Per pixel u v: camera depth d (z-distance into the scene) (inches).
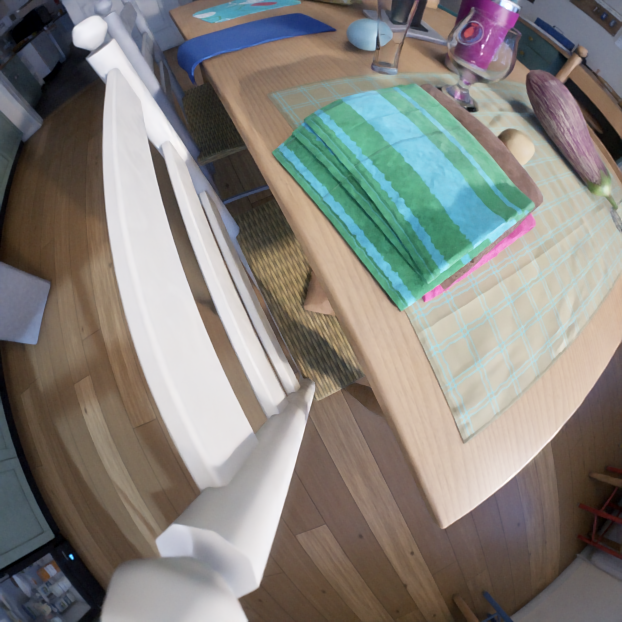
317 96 9.65
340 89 9.79
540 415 7.49
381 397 7.75
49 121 48.88
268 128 9.25
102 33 3.23
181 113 45.26
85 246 39.54
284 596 29.74
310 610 29.05
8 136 35.96
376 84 9.98
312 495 33.66
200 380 4.07
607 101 7.92
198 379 4.02
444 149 7.32
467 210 6.86
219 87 9.88
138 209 4.30
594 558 20.45
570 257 8.64
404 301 7.83
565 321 8.10
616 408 35.27
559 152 10.03
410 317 8.00
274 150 8.86
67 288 38.11
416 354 7.84
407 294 7.77
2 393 32.05
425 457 7.30
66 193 41.96
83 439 33.62
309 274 20.42
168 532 2.00
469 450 7.32
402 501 33.48
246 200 40.94
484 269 8.34
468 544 31.50
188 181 10.33
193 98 24.24
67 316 37.22
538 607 21.76
